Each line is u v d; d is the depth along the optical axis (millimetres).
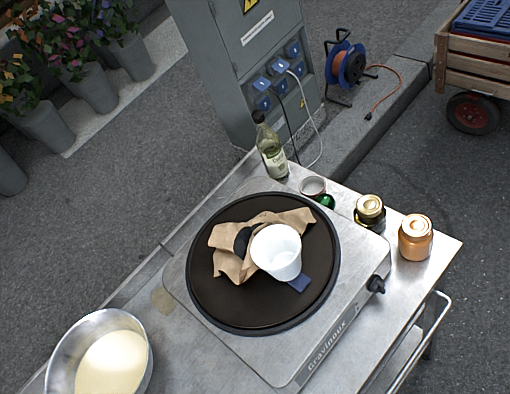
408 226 932
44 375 1071
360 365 896
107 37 3062
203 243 1056
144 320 1122
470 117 2092
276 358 855
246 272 928
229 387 953
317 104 2283
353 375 889
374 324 935
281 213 1019
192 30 1731
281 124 2135
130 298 1173
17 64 2560
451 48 1848
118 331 1064
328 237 957
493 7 1816
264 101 1967
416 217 938
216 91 1999
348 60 2272
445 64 1916
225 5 1583
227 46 1674
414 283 960
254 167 1313
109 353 1036
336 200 1155
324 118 2373
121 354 1024
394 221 1065
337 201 1152
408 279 970
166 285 1039
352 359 907
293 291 908
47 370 978
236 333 899
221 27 1613
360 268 911
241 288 950
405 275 977
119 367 1006
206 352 1018
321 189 1181
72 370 1027
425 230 914
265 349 872
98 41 2857
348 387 878
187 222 1204
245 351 883
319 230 975
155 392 999
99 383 998
